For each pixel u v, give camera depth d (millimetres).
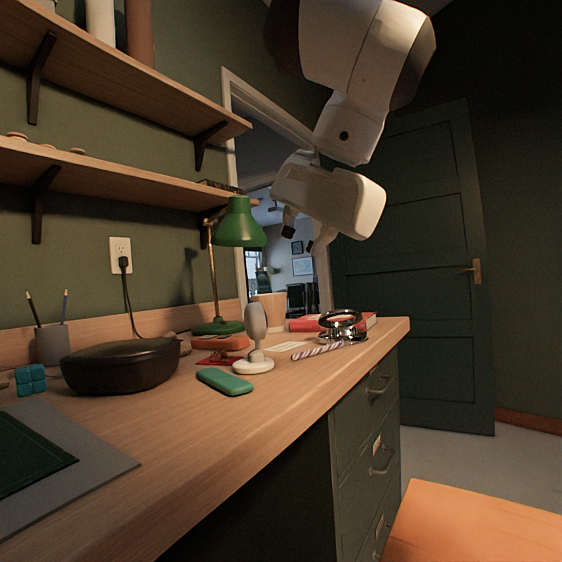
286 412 327
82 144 815
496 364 1788
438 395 1811
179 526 201
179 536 200
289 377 442
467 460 1455
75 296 785
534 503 1121
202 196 977
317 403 386
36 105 692
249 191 3257
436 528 215
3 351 613
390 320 877
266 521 596
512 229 1666
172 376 494
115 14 907
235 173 1369
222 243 690
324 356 545
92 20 732
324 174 395
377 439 721
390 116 2290
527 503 1126
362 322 743
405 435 1803
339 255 2133
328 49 275
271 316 855
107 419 326
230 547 669
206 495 224
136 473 219
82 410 355
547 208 1524
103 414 341
